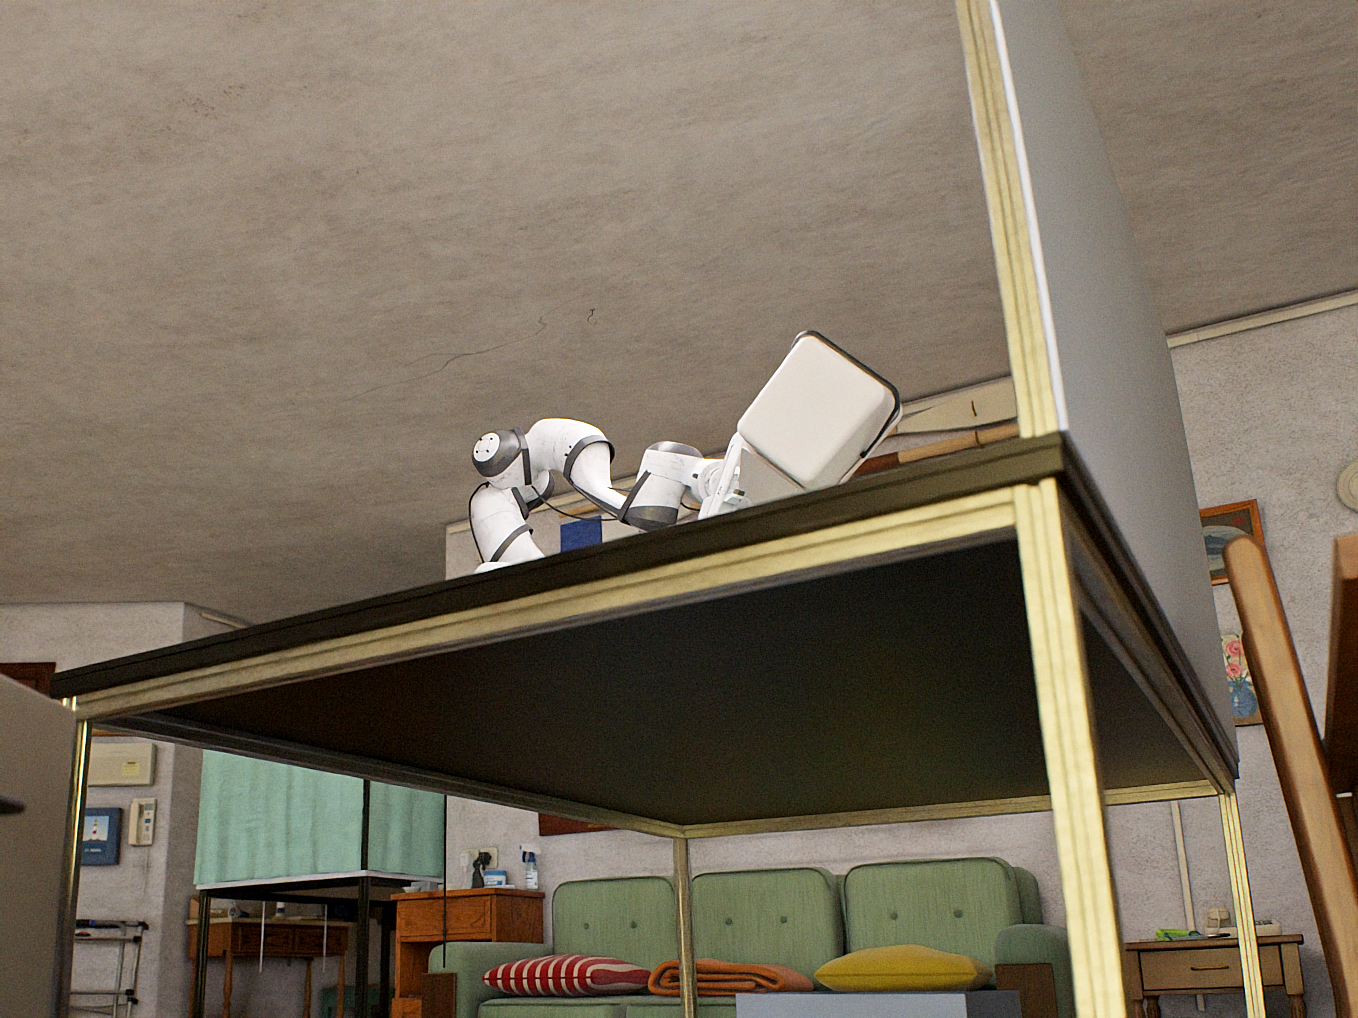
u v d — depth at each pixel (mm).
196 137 2857
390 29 2539
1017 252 1011
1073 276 1181
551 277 3438
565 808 2646
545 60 2633
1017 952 2834
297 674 1405
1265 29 2513
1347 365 3476
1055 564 944
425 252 3316
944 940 3385
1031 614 946
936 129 2856
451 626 1290
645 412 4252
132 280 3434
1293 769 1277
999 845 3741
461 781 2325
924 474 1008
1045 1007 2763
